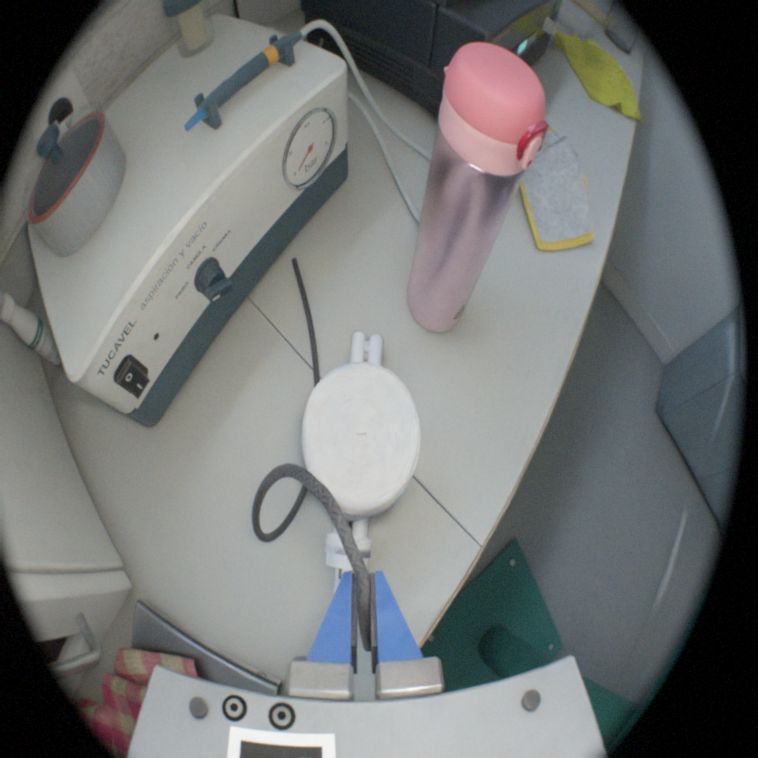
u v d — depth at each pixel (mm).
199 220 217
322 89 241
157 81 257
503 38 284
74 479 255
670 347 1180
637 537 1075
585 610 1017
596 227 360
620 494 1128
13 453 172
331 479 188
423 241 244
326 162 301
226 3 339
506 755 60
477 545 273
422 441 296
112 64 260
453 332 320
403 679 93
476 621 1025
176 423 298
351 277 334
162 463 289
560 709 66
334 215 353
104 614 213
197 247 230
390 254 341
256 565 269
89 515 246
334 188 346
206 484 285
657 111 684
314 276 334
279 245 322
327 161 301
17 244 283
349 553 132
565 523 1112
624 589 1022
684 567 1006
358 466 190
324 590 265
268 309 326
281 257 340
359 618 134
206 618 255
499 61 134
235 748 64
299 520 279
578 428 1202
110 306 191
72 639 191
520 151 144
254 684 228
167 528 274
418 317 315
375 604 125
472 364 313
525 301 330
